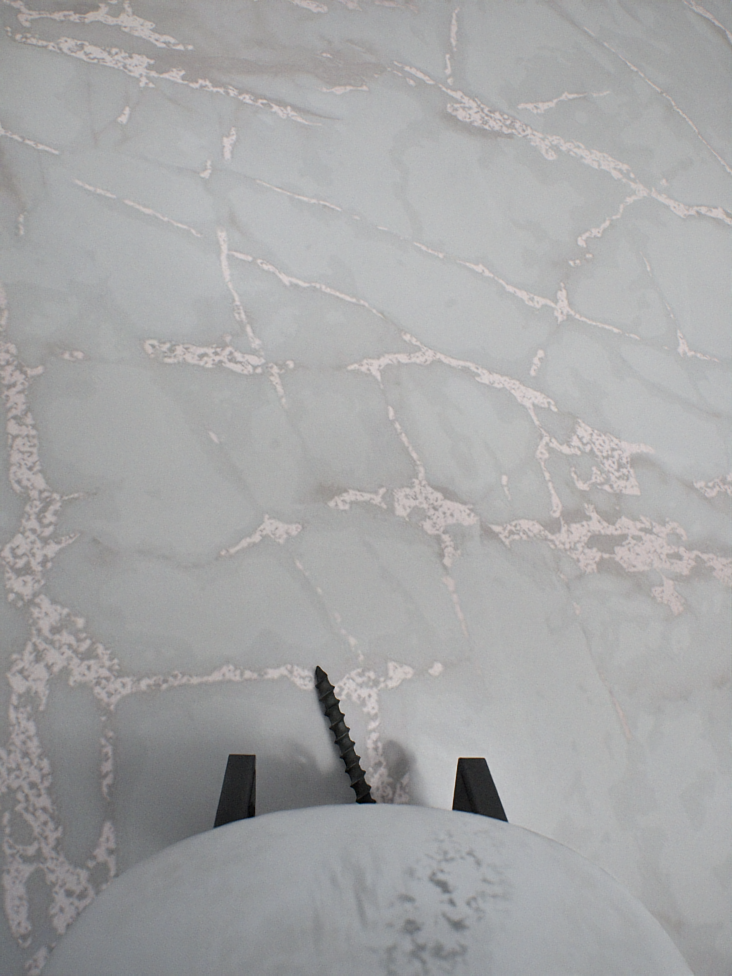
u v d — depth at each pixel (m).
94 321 0.131
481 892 0.059
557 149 0.182
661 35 0.214
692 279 0.180
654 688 0.137
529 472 0.146
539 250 0.168
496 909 0.058
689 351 0.171
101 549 0.117
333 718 0.116
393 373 0.145
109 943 0.059
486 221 0.166
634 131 0.194
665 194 0.188
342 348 0.143
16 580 0.112
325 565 0.127
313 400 0.138
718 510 0.157
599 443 0.153
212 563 0.122
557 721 0.129
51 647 0.110
